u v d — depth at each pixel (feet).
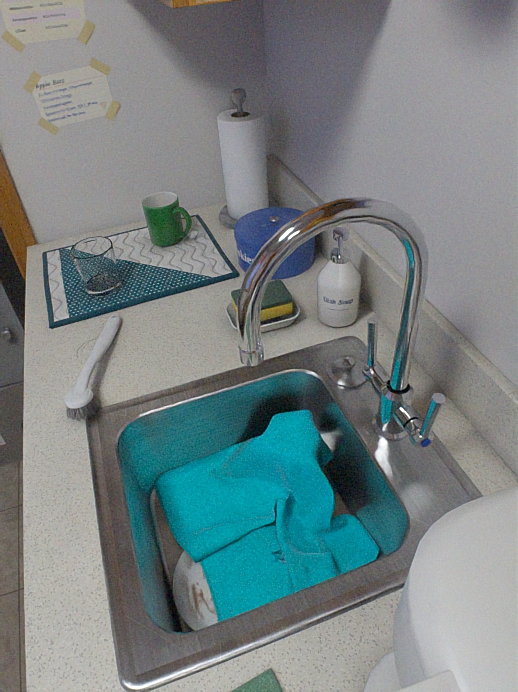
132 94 3.440
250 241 3.120
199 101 3.625
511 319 1.923
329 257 3.329
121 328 2.956
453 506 1.955
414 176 2.276
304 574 2.200
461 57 1.778
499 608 0.769
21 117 3.286
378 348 2.685
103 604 1.760
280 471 2.503
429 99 2.019
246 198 3.660
